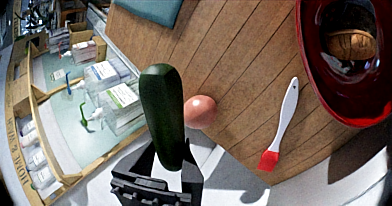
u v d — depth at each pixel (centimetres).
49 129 58.1
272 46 17.5
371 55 5.6
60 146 58.3
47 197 26.4
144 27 27.3
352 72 10.9
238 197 36.1
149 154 15.9
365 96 9.2
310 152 19.5
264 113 22.0
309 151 19.6
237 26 18.8
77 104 84.6
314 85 10.1
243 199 33.2
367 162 7.3
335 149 16.3
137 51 31.2
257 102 21.9
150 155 16.2
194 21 21.6
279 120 21.0
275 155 22.6
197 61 24.5
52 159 39.9
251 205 28.0
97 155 71.9
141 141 100.5
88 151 69.5
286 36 15.8
